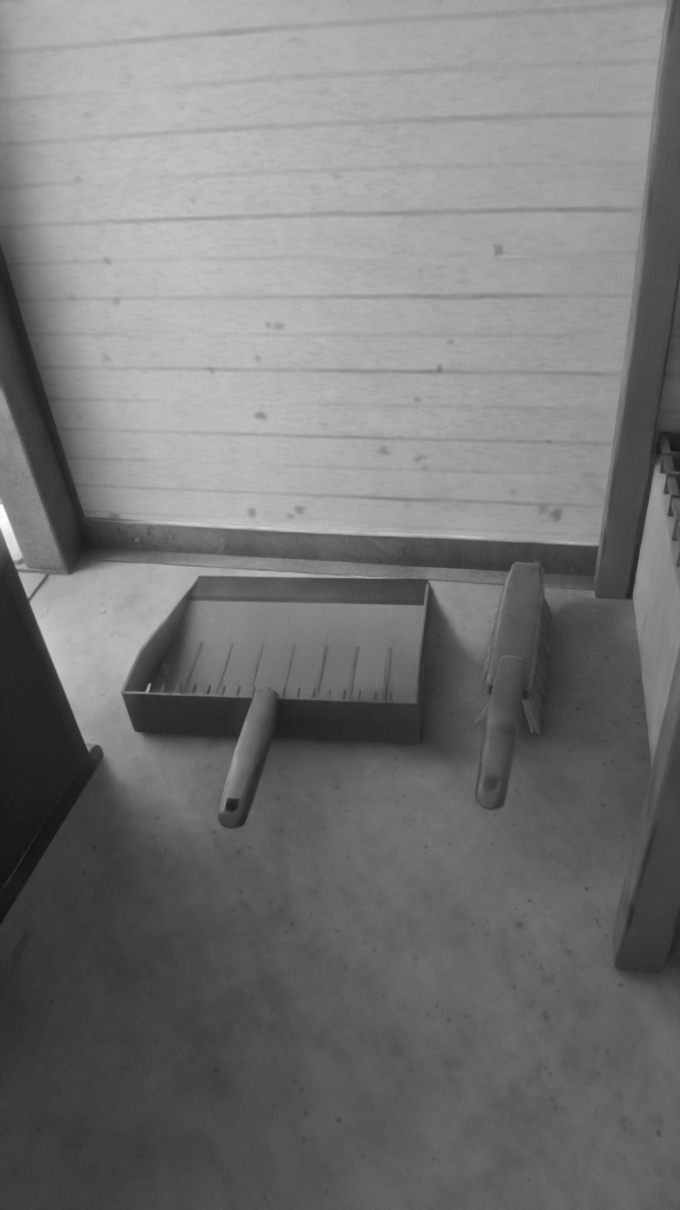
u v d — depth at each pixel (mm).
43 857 637
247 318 745
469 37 581
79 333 787
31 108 667
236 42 610
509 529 829
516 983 535
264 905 592
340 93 619
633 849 494
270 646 795
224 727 711
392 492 829
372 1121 478
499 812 637
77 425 852
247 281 724
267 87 626
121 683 778
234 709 695
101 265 741
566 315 690
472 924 569
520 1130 468
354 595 841
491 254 671
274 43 606
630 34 561
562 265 666
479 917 573
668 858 455
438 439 783
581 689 728
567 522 811
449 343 724
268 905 592
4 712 575
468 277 686
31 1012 543
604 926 560
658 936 503
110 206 706
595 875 590
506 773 575
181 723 714
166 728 721
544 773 662
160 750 711
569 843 612
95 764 698
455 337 719
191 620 834
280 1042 518
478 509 821
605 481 776
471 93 603
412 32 585
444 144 628
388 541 865
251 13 597
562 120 602
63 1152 477
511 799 645
